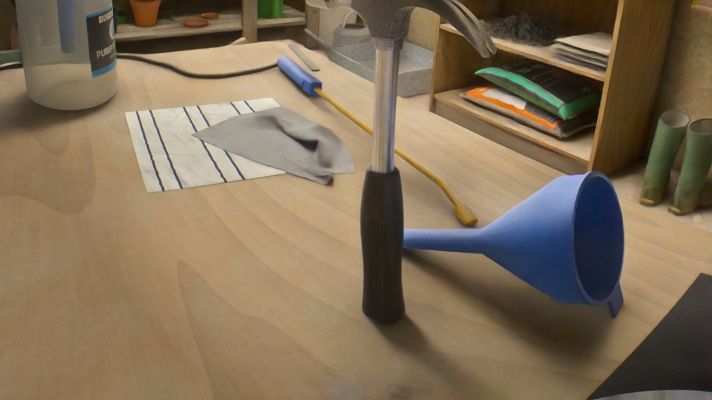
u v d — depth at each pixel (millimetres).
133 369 289
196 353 311
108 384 279
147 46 3043
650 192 1946
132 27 2725
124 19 2774
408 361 354
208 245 455
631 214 635
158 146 630
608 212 505
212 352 315
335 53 2996
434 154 755
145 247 419
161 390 278
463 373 348
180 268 406
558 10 2612
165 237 446
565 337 405
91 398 271
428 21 3252
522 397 324
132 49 2936
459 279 482
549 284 394
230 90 876
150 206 492
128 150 598
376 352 359
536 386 338
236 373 301
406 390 318
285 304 397
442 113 2640
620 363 369
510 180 702
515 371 356
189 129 702
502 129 2388
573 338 404
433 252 523
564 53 2157
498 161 755
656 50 2207
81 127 619
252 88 902
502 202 644
